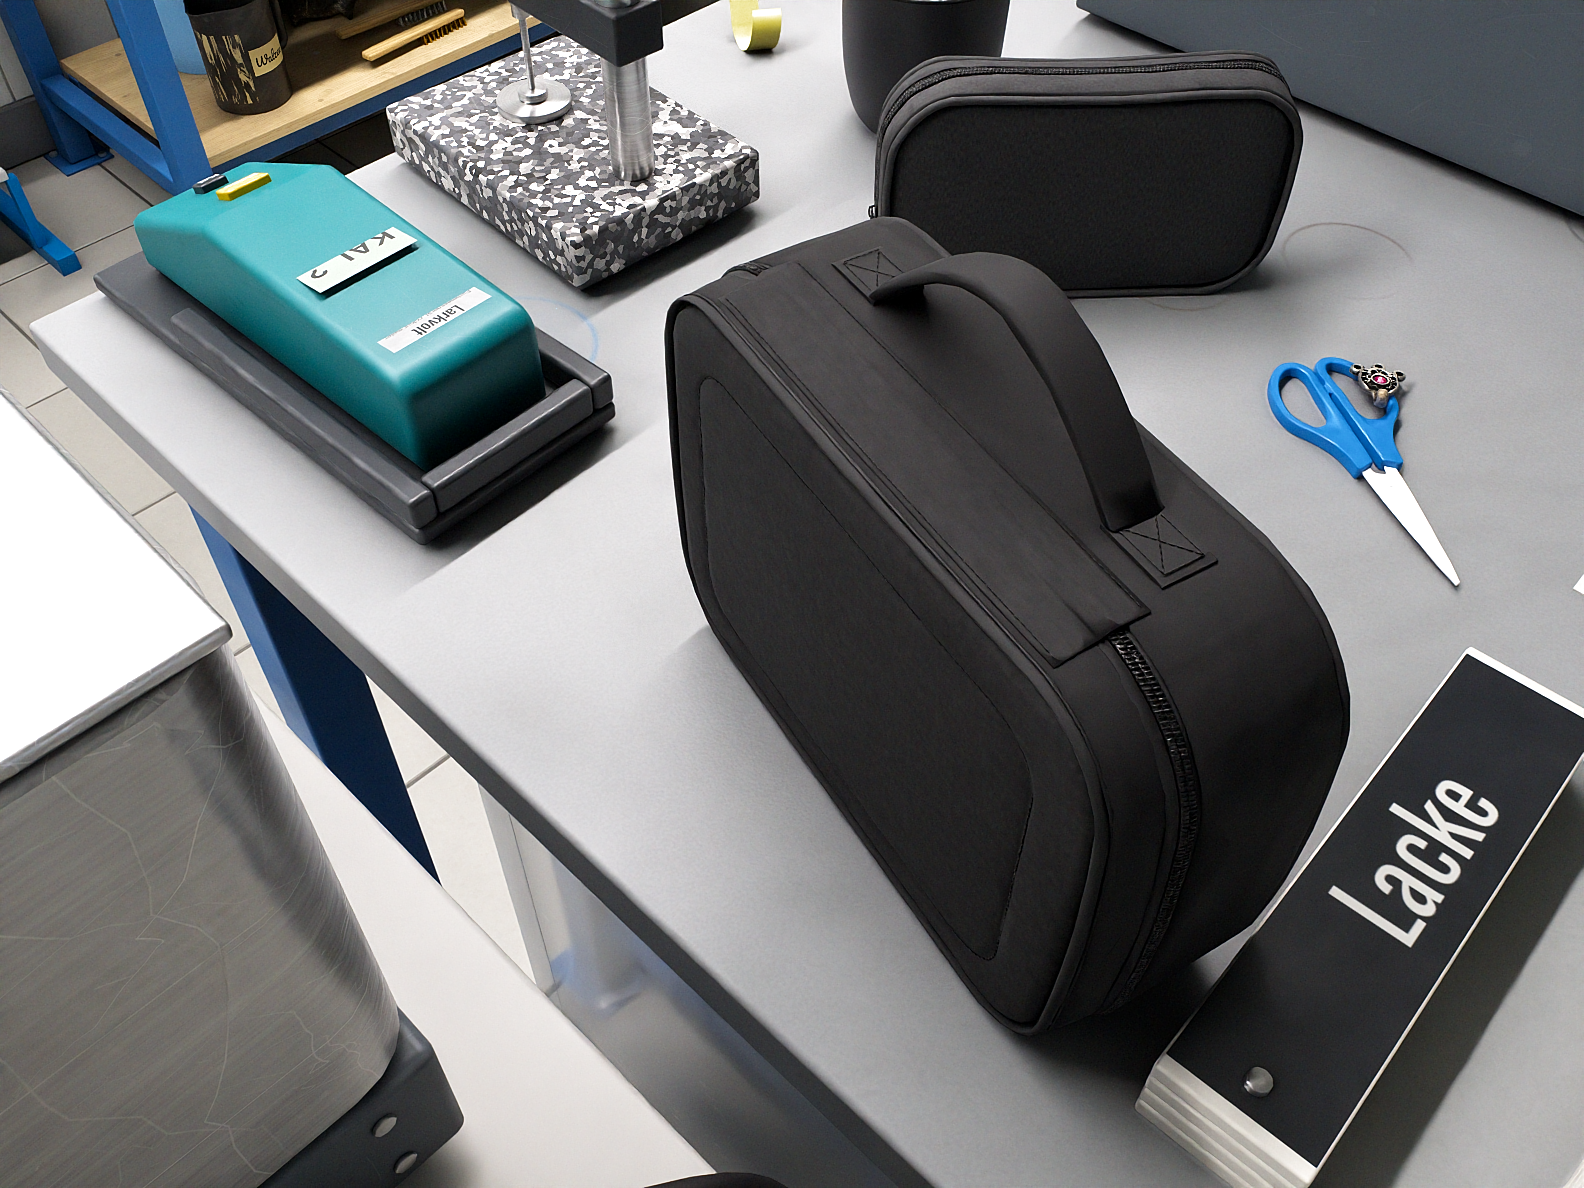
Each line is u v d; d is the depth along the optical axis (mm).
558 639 551
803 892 477
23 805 205
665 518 595
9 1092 236
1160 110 623
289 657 807
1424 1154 419
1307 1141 388
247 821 245
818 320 411
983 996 445
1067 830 343
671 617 559
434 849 1493
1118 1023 446
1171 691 331
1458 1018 448
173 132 1955
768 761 513
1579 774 510
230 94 2124
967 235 665
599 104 753
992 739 360
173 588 224
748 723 524
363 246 602
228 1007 268
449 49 2285
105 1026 245
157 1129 272
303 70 2240
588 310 690
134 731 213
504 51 2374
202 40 2069
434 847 1495
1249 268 687
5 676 212
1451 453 623
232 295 623
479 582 571
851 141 793
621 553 582
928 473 372
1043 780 344
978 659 350
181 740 222
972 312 415
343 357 573
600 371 613
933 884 438
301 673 821
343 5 2327
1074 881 353
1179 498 364
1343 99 788
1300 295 699
